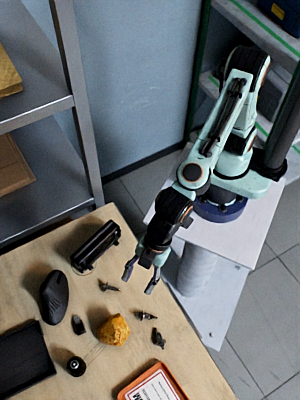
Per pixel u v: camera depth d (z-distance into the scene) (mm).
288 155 2096
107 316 898
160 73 1718
